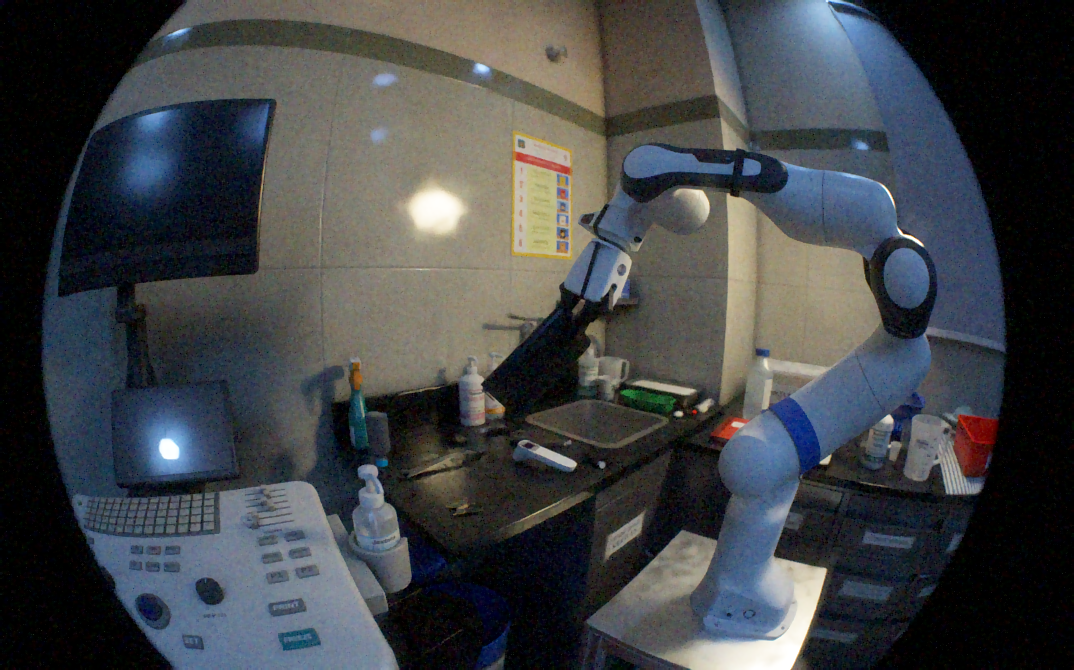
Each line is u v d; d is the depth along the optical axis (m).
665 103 1.328
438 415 1.137
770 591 0.484
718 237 1.263
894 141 0.880
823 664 0.613
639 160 0.531
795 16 1.049
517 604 1.075
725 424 1.117
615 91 1.484
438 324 1.131
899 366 0.333
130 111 0.412
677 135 1.314
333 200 0.878
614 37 1.428
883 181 1.014
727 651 0.446
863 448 0.837
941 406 0.883
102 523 0.240
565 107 1.370
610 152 1.547
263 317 0.799
